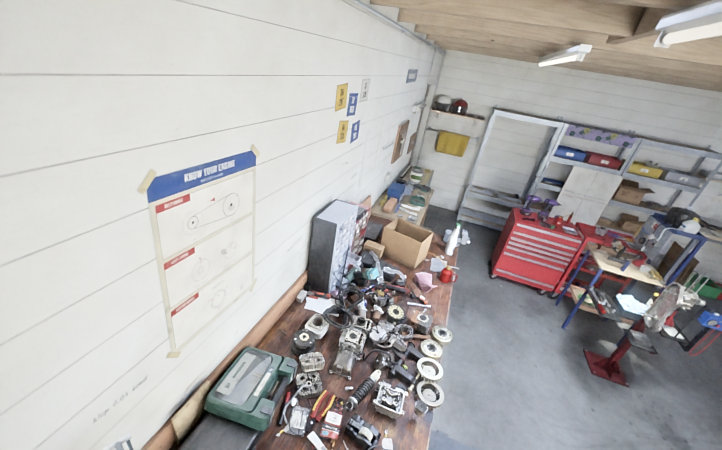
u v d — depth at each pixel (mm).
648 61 2214
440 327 1755
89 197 621
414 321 1699
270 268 1449
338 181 1973
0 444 603
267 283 1466
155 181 747
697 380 2964
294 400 1277
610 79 4162
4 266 527
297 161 1386
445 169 5389
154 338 898
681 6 831
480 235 4958
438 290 2098
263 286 1437
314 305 1796
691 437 2436
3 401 586
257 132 1059
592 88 4265
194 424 1160
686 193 4374
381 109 2405
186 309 987
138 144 682
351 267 2177
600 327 3429
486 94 4725
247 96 961
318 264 1819
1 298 536
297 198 1497
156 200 765
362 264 2152
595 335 3303
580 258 3685
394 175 3815
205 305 1072
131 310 794
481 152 5079
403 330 1738
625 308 2704
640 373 2933
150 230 776
